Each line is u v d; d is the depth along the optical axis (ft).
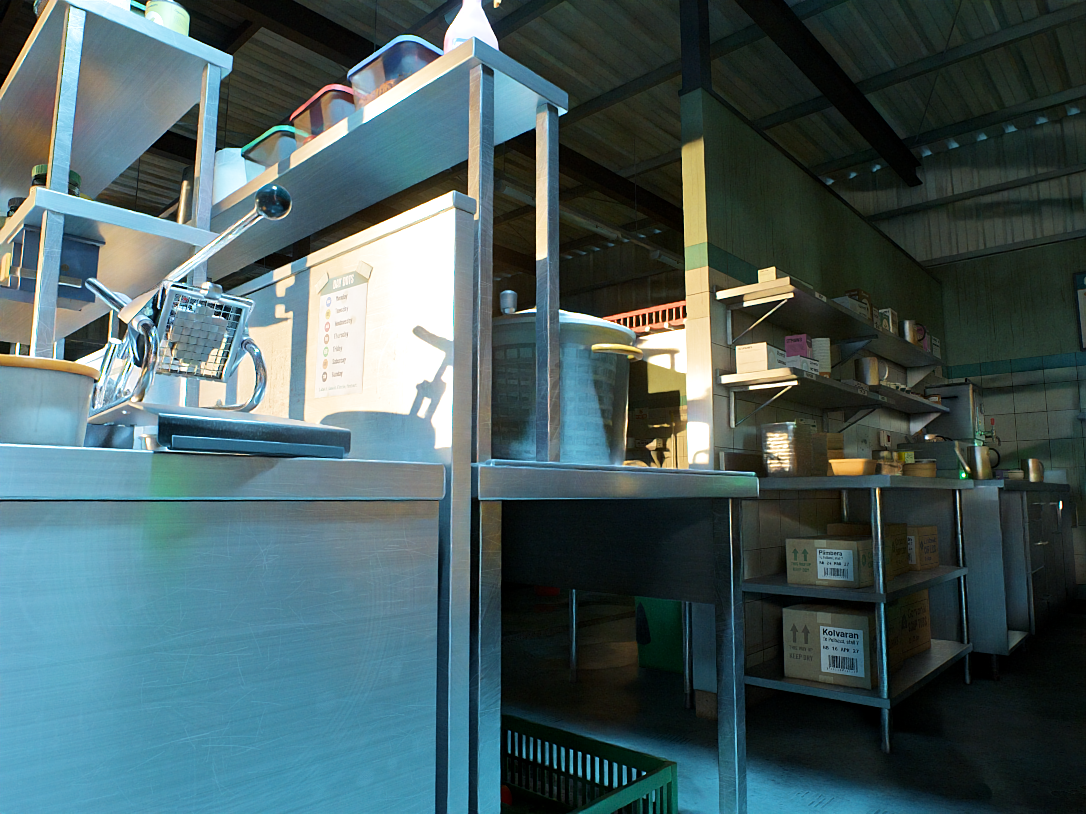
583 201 21.931
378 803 2.296
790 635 8.346
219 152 17.986
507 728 5.058
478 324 2.937
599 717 8.654
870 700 7.455
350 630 2.278
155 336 2.204
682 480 3.777
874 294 14.047
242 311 2.477
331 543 2.253
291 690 2.114
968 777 6.630
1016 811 5.872
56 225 3.479
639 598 11.284
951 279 18.023
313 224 4.909
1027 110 16.080
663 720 8.522
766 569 9.627
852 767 6.951
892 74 14.972
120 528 1.811
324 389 3.280
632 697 9.520
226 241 2.353
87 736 1.715
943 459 13.051
